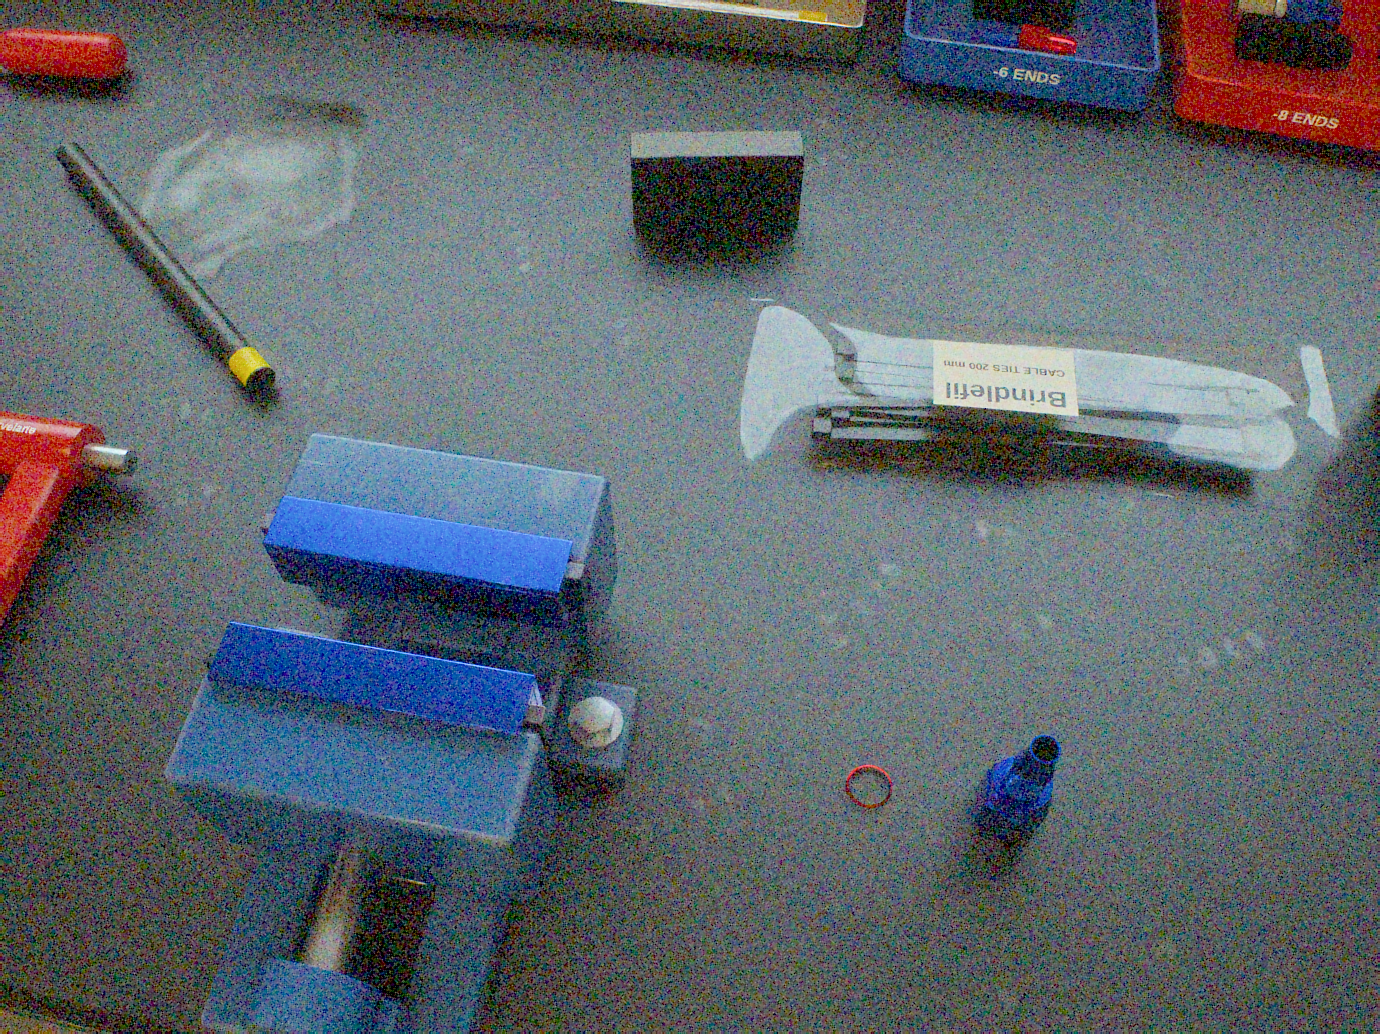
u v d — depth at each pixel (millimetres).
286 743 366
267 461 523
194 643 476
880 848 434
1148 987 407
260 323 564
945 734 456
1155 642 476
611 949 415
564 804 442
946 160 622
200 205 606
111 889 425
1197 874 427
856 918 420
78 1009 1064
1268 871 427
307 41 677
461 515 409
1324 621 481
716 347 555
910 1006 405
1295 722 458
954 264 583
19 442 496
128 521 507
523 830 365
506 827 353
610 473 519
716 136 564
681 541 501
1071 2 661
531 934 418
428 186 612
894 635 478
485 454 524
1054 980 409
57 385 546
